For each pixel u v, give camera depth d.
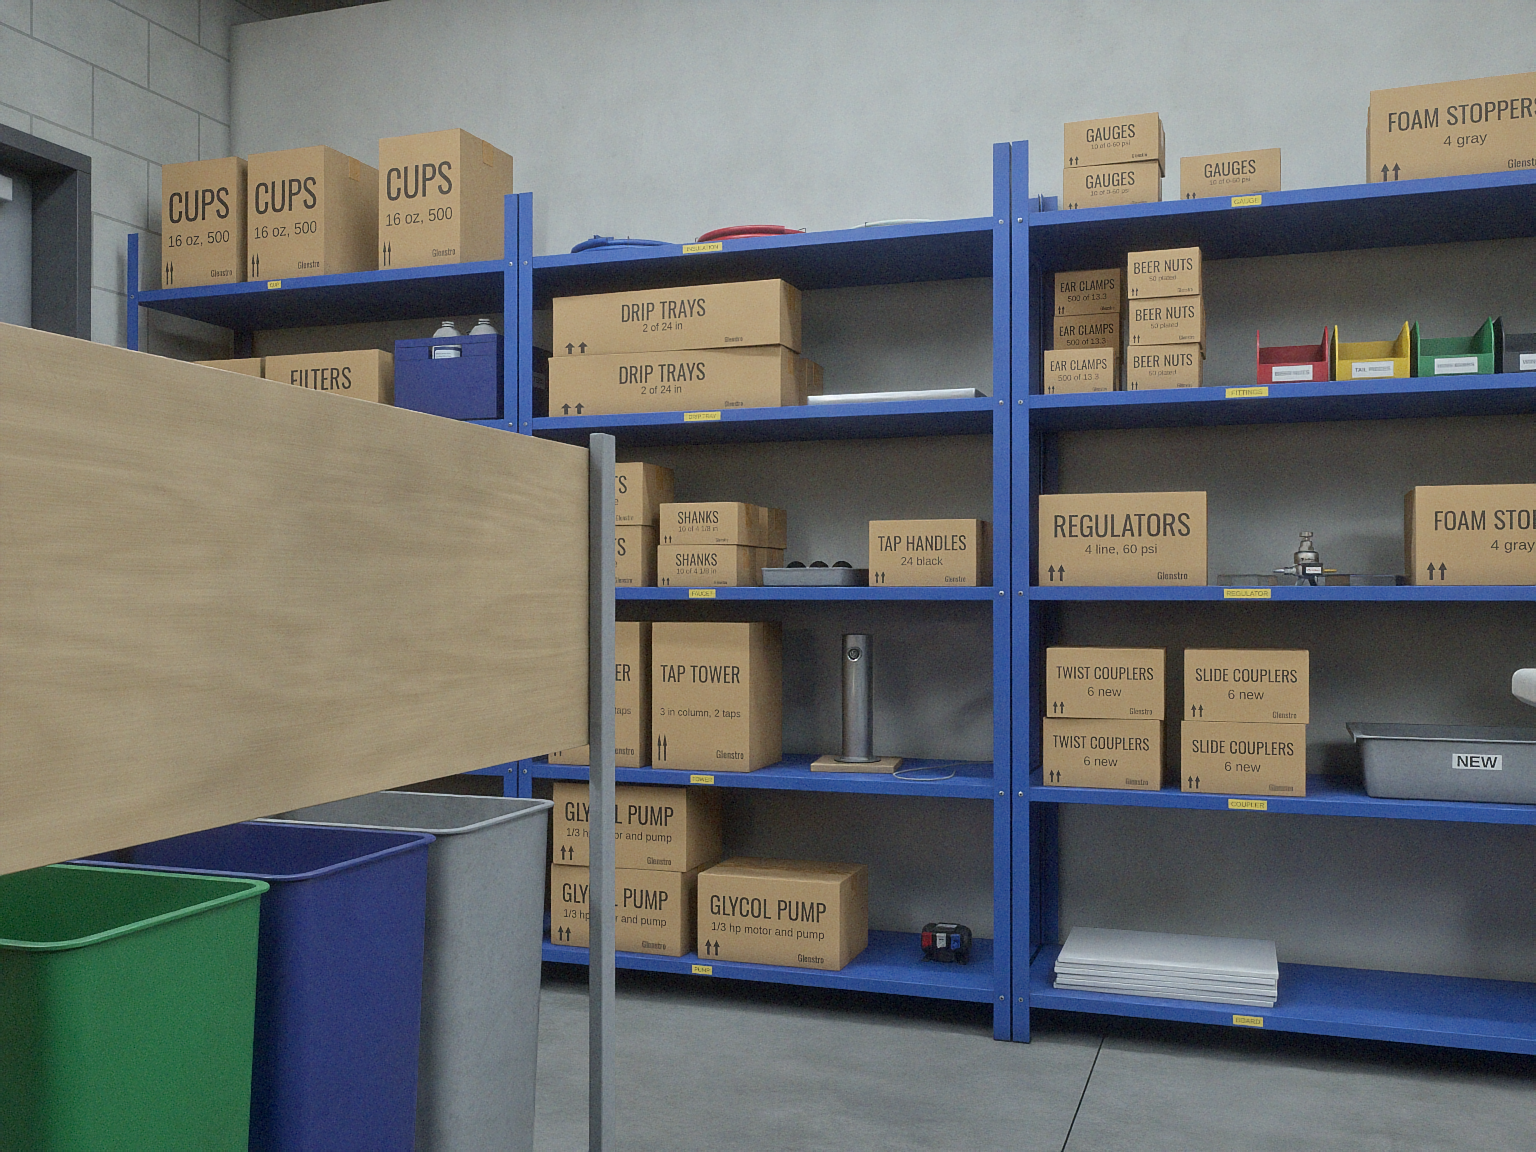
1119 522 3.049
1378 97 2.892
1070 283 3.226
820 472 3.733
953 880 3.611
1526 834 3.184
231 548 1.237
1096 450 3.499
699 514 3.369
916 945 3.489
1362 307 3.302
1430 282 3.254
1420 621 3.257
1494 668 3.207
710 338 3.360
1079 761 3.075
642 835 3.412
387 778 1.456
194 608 1.194
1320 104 3.334
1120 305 3.189
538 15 4.015
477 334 3.628
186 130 4.186
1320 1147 2.494
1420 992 3.077
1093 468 3.501
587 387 3.462
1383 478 3.285
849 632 3.704
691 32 3.861
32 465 1.037
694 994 3.448
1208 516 3.412
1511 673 3.195
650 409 3.413
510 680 1.694
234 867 1.739
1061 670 3.083
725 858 3.815
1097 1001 3.023
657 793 3.402
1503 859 3.199
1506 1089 2.786
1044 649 3.516
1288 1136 2.545
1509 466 3.199
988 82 3.592
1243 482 3.386
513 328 3.492
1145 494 3.035
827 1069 2.904
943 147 3.630
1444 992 3.078
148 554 1.145
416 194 3.631
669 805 3.392
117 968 1.189
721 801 3.612
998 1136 2.545
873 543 3.229
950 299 3.621
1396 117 2.879
